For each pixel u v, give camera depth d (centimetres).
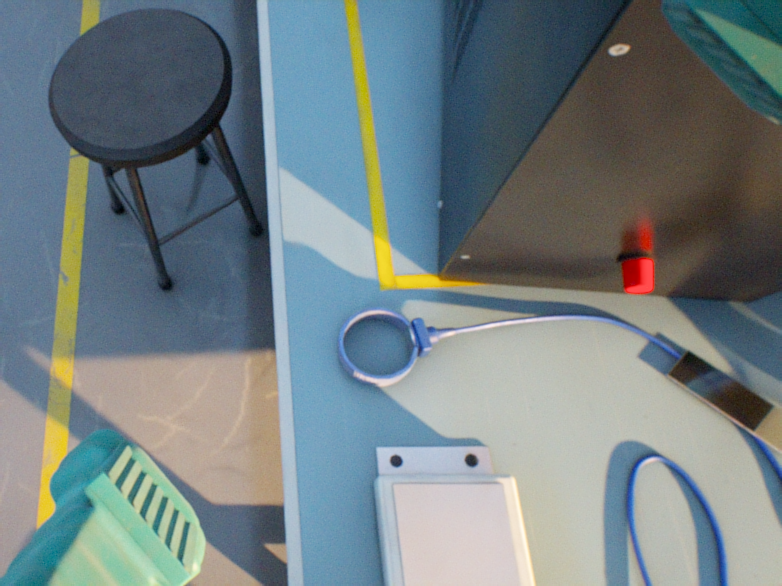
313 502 45.5
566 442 43.9
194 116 96.2
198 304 137.2
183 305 137.8
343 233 53.0
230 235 142.0
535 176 32.0
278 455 122.1
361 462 45.9
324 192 54.8
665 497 41.6
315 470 46.3
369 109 57.1
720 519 40.5
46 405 135.0
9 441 133.5
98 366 136.1
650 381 44.3
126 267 144.0
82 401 133.8
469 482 41.2
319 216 54.0
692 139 27.1
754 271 39.5
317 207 54.4
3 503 128.8
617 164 29.8
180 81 99.0
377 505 43.3
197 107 96.7
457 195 44.9
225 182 147.5
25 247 151.3
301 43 61.4
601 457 43.1
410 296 49.9
